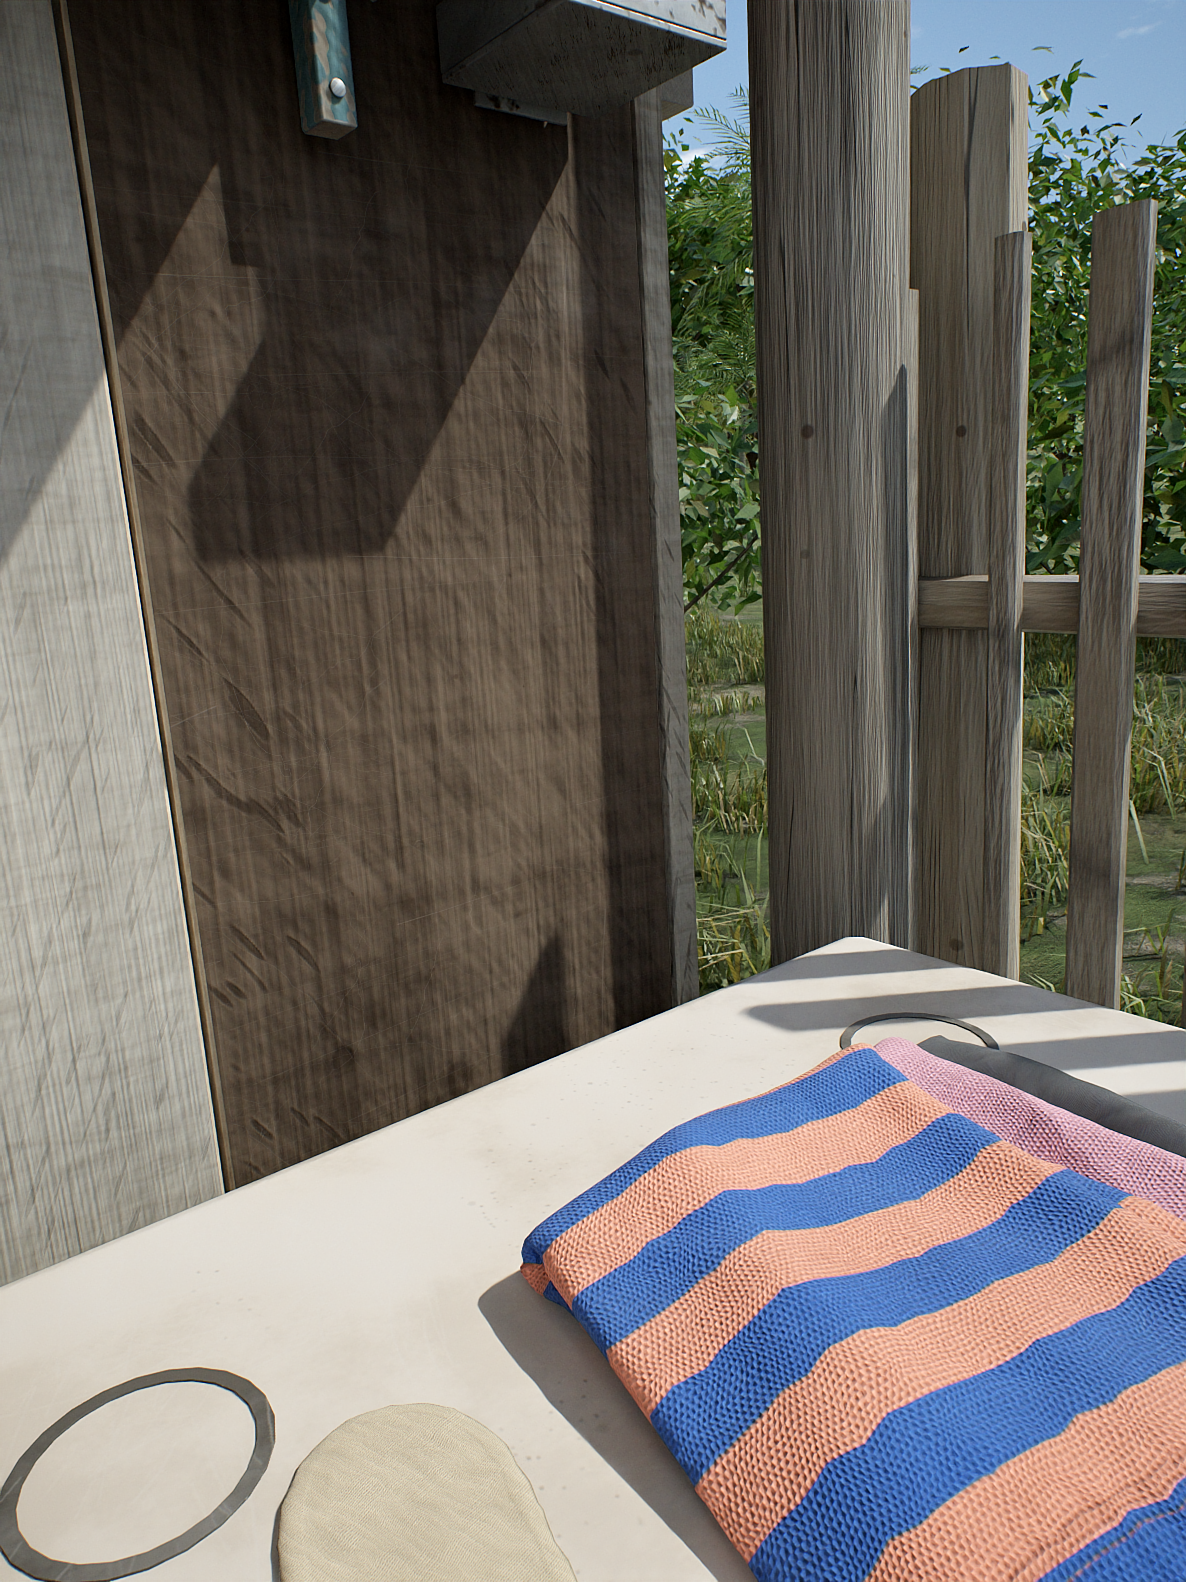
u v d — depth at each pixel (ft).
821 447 2.302
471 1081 2.294
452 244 2.021
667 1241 1.183
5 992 1.710
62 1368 1.204
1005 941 2.562
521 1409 1.105
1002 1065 1.570
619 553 2.358
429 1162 1.559
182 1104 1.910
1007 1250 1.156
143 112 1.676
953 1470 0.900
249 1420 1.114
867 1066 1.441
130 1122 1.858
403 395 1.998
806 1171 1.292
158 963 1.852
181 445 1.770
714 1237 1.165
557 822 2.347
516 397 2.147
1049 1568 0.828
